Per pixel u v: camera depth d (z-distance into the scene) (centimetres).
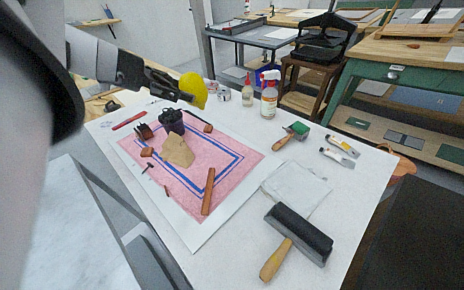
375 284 38.5
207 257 43.4
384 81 134.1
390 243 43.6
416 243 43.5
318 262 38.3
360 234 45.1
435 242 43.6
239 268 41.4
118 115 91.1
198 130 76.3
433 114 181.3
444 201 50.3
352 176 57.1
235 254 43.5
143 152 66.4
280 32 202.3
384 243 43.6
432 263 40.9
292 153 65.5
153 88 34.0
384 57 123.5
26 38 5.6
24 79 6.6
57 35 23.3
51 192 57.3
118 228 140.3
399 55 120.9
